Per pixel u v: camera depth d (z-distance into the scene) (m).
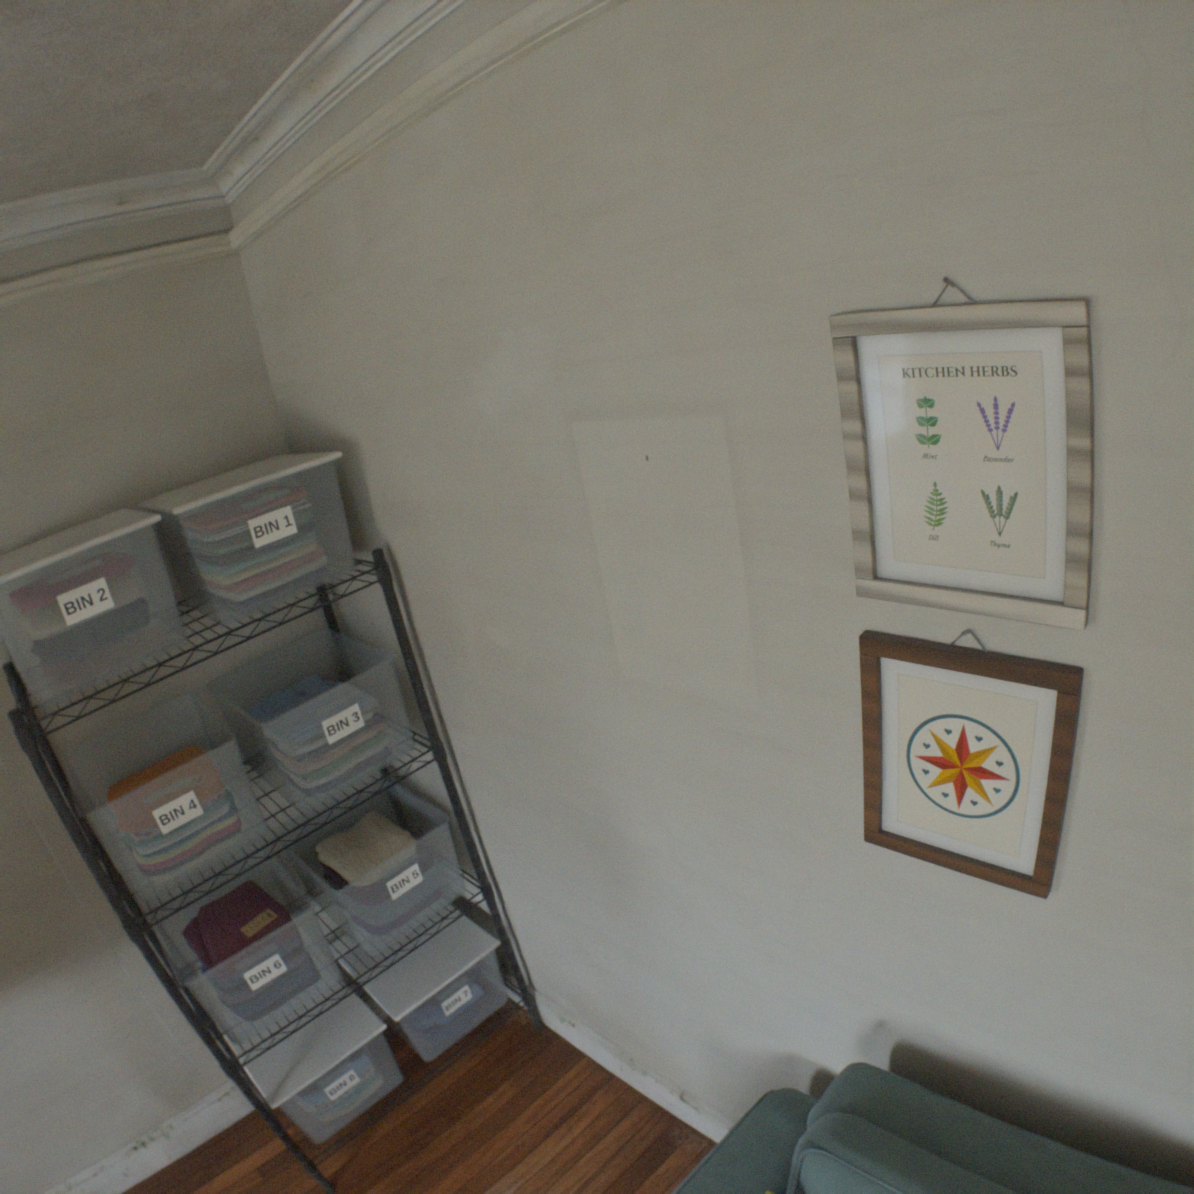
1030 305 0.538
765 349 0.761
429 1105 1.814
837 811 0.936
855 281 0.659
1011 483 0.619
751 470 0.836
